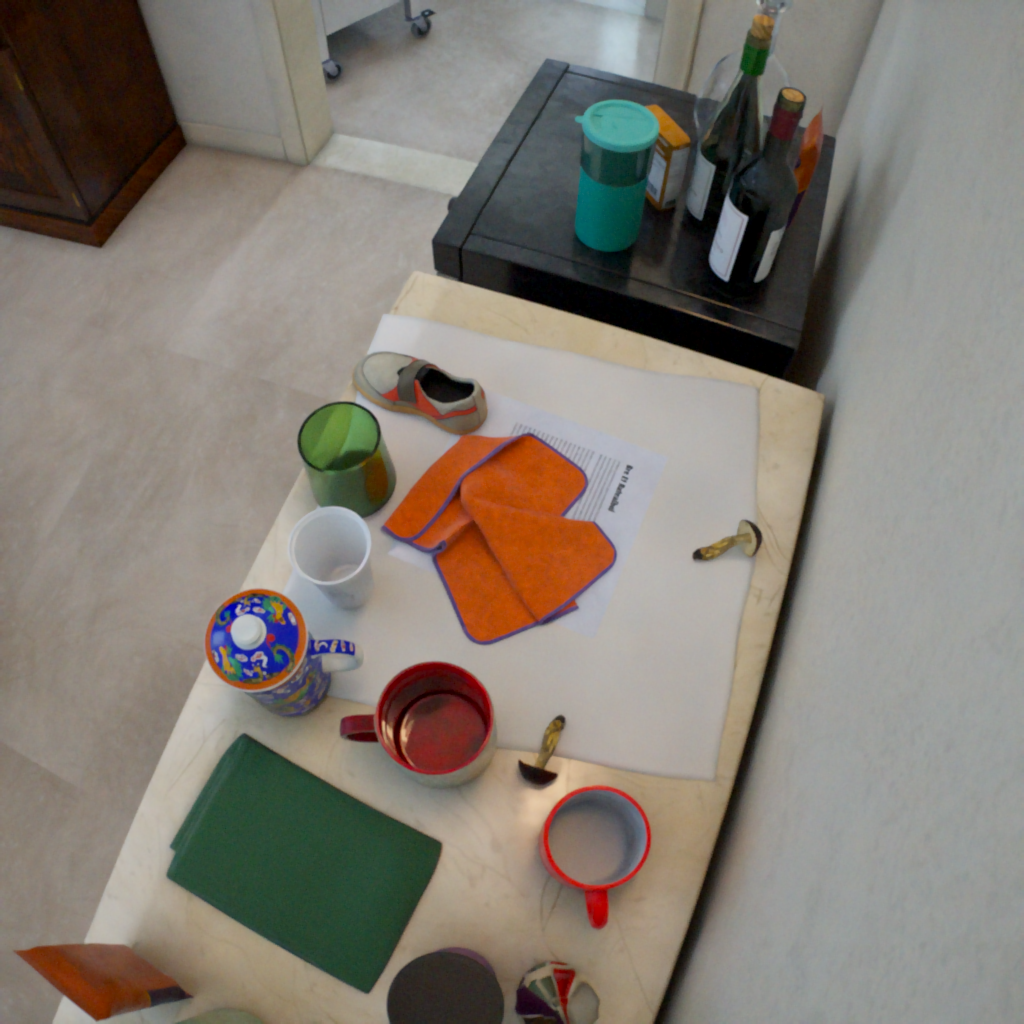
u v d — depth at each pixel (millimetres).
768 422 853
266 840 655
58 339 1992
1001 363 412
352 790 683
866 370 763
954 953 254
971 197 537
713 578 775
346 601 726
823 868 432
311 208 2193
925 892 300
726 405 860
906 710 404
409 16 2467
